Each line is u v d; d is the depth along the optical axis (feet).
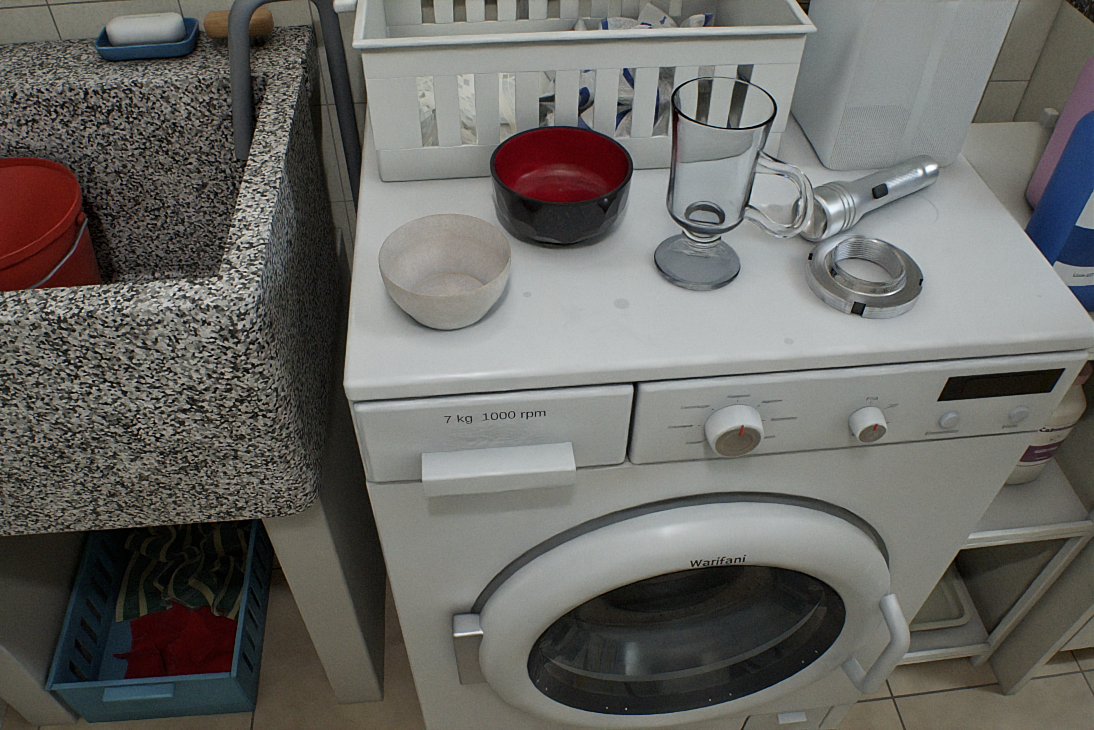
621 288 2.282
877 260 2.351
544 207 2.229
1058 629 3.868
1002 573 4.298
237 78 2.924
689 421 2.257
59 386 2.323
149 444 2.538
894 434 2.398
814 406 2.268
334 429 3.439
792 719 3.901
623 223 2.480
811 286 2.283
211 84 3.022
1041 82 3.738
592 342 2.139
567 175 2.551
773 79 2.488
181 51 3.081
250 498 2.784
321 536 3.189
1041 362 2.241
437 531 2.526
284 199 2.615
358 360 2.087
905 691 4.351
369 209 2.515
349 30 3.359
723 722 3.917
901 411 2.325
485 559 2.664
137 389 2.364
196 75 3.016
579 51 2.366
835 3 2.502
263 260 2.300
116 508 2.751
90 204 3.309
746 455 2.422
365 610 3.915
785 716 3.910
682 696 3.395
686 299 2.255
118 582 4.681
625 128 2.741
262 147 2.686
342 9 2.470
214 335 2.248
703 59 2.421
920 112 2.548
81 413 2.410
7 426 2.417
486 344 2.130
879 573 2.758
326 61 3.440
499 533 2.567
